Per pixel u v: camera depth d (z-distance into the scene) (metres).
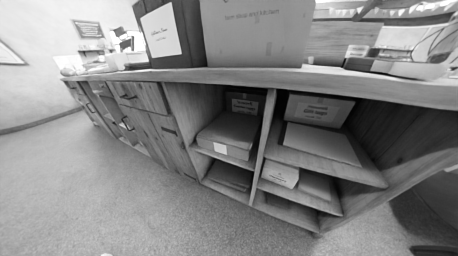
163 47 0.370
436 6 2.691
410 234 0.522
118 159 1.158
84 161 1.115
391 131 0.312
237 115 0.784
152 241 0.591
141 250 0.549
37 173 0.932
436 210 0.453
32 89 1.800
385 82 0.160
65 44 2.074
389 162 0.298
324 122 0.549
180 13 0.284
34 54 1.742
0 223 0.599
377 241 0.523
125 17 2.985
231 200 0.809
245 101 0.809
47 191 0.783
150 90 0.449
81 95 1.081
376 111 0.388
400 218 0.595
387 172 0.296
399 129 0.287
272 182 0.569
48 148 1.287
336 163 0.359
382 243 0.512
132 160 1.149
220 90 0.838
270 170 0.532
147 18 0.336
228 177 0.777
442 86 0.129
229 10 0.252
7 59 1.547
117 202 0.772
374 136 0.377
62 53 2.069
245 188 0.734
